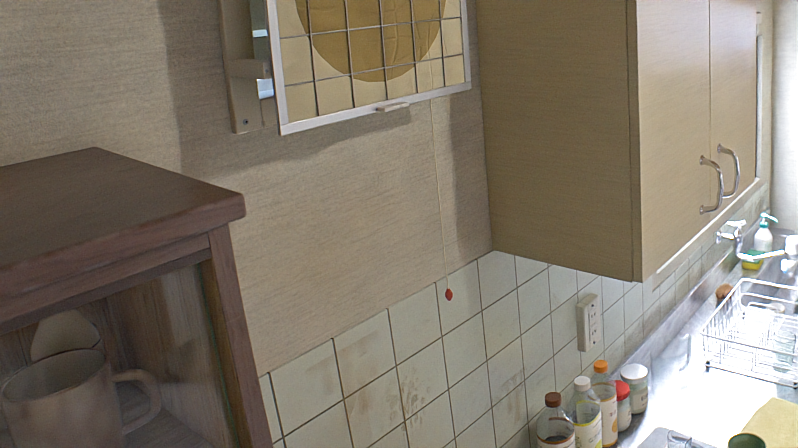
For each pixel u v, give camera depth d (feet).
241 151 2.539
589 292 5.036
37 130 1.885
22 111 1.846
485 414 3.987
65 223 1.305
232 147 2.503
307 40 2.427
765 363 5.944
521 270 4.250
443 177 3.598
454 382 3.722
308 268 2.846
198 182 1.607
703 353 6.179
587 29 3.377
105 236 1.240
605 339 5.312
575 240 3.650
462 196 3.742
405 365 3.374
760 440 4.462
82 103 2.000
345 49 2.587
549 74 3.547
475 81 3.784
